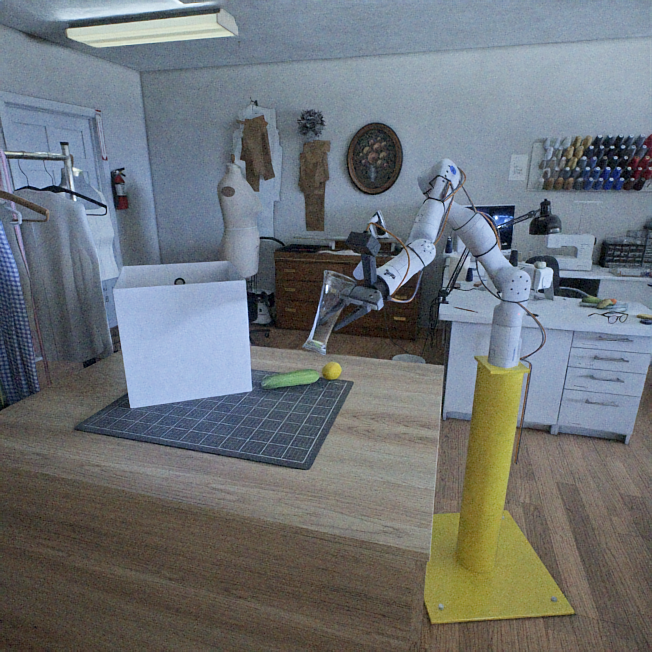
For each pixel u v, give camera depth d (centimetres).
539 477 235.4
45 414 115.8
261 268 507.2
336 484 89.4
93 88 420.0
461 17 316.3
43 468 94.2
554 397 266.4
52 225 150.5
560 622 158.2
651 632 154.8
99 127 428.4
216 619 91.9
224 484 89.3
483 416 157.7
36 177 381.3
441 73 402.9
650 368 372.4
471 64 394.7
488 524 168.9
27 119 367.4
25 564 104.2
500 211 403.8
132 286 139.2
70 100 396.6
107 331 159.7
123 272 134.2
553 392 265.7
